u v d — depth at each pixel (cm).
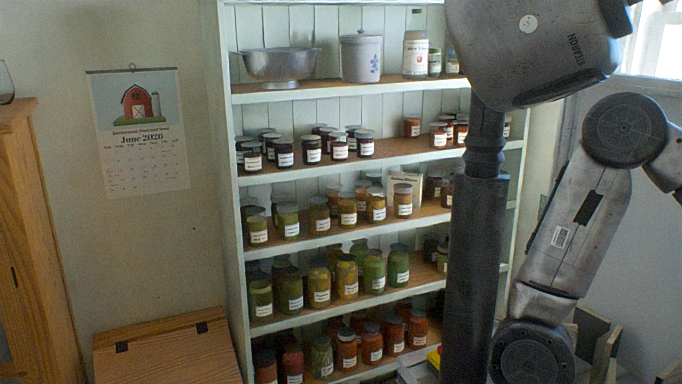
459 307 48.8
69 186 161.8
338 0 148.4
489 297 48.1
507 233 212.6
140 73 160.0
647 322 138.8
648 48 155.7
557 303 63.1
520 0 33.7
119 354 170.7
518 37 34.4
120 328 180.6
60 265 161.8
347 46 167.0
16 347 126.7
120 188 168.0
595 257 62.6
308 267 208.1
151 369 169.1
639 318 141.0
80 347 175.8
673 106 123.9
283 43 175.4
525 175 204.8
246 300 166.4
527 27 33.9
